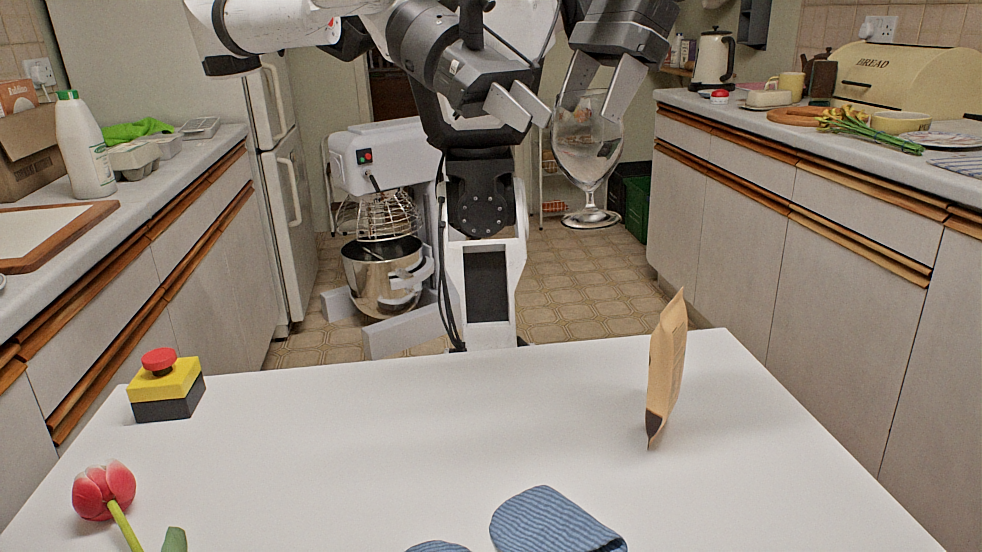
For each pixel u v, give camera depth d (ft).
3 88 4.482
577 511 1.973
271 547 1.957
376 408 2.620
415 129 7.817
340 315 8.987
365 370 2.901
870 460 4.984
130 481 2.088
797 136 5.439
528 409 2.571
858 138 5.140
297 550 1.942
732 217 6.775
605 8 1.993
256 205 7.484
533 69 3.337
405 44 2.310
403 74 17.488
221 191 6.142
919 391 4.421
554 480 2.182
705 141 7.223
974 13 5.824
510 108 2.177
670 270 8.562
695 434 2.381
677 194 8.111
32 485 2.840
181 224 4.995
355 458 2.332
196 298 5.177
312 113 11.750
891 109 5.997
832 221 5.218
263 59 7.311
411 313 8.191
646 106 12.628
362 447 2.389
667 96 8.008
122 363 3.771
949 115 5.683
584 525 1.928
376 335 7.797
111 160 4.642
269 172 7.480
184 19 6.722
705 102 7.222
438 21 2.260
